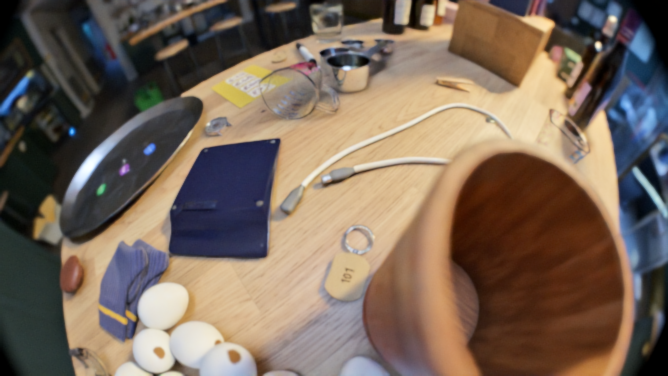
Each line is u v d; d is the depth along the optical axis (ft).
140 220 0.797
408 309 0.178
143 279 0.601
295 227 0.743
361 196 0.793
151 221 0.791
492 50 1.218
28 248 1.833
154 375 0.450
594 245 0.182
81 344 0.451
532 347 0.232
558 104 1.142
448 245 0.544
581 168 0.781
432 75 1.273
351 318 0.570
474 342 0.432
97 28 15.837
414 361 0.169
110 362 0.442
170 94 7.449
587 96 0.715
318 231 0.730
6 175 2.749
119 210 0.783
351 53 1.154
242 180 0.788
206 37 12.113
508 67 1.195
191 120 1.148
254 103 1.184
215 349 0.390
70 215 0.825
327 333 0.551
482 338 0.414
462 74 1.297
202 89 1.390
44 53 4.436
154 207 0.831
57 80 6.101
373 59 1.418
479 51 1.314
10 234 1.421
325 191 0.815
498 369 0.255
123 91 9.342
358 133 0.975
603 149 0.856
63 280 0.534
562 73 1.377
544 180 0.251
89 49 10.649
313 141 0.964
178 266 0.678
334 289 0.603
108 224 0.795
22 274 1.443
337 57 1.167
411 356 0.176
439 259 0.172
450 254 0.582
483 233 0.433
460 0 1.137
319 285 0.631
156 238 0.744
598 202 0.175
